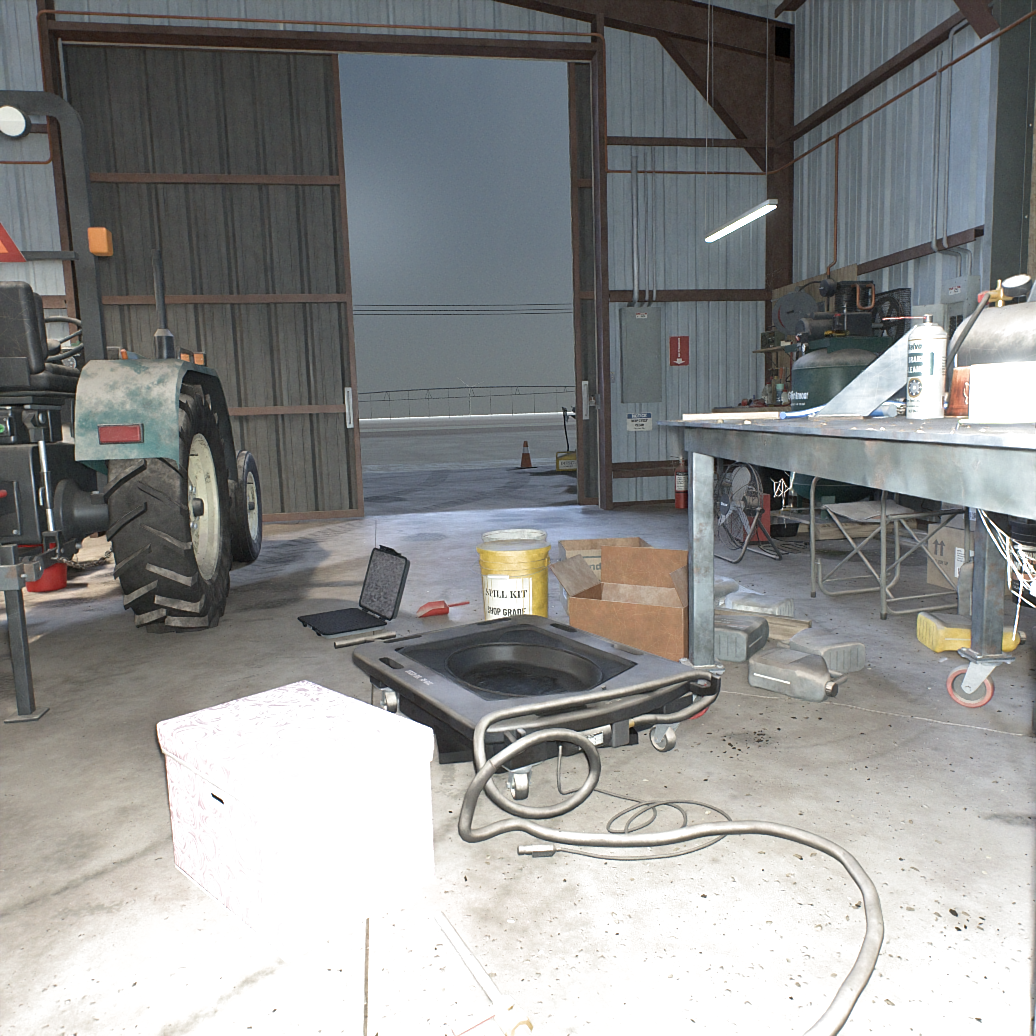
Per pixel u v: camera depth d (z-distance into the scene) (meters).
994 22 4.734
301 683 1.876
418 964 1.375
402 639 2.619
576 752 1.997
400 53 6.972
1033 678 2.669
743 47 7.347
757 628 3.007
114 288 6.962
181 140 6.918
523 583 3.299
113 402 3.006
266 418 7.296
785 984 1.299
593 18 7.094
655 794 1.954
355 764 1.456
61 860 1.745
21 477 3.220
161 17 6.441
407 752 1.540
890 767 2.056
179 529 3.150
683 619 2.931
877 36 6.179
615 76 7.294
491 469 13.700
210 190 6.995
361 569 5.000
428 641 2.562
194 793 1.588
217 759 1.478
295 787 1.371
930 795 1.903
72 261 6.602
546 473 12.384
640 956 1.377
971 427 1.000
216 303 7.081
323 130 7.087
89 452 2.959
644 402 7.591
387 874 1.536
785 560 4.833
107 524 3.517
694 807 1.884
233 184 7.015
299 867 1.396
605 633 3.095
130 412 3.003
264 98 6.979
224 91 6.925
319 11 6.858
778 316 6.778
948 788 1.935
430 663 2.381
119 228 6.940
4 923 1.528
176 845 1.684
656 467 7.787
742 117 7.421
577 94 7.432
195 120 6.913
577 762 2.146
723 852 1.689
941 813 1.819
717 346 7.748
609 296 7.442
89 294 3.297
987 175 4.894
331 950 1.419
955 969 1.320
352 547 5.869
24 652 2.584
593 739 2.010
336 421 7.400
